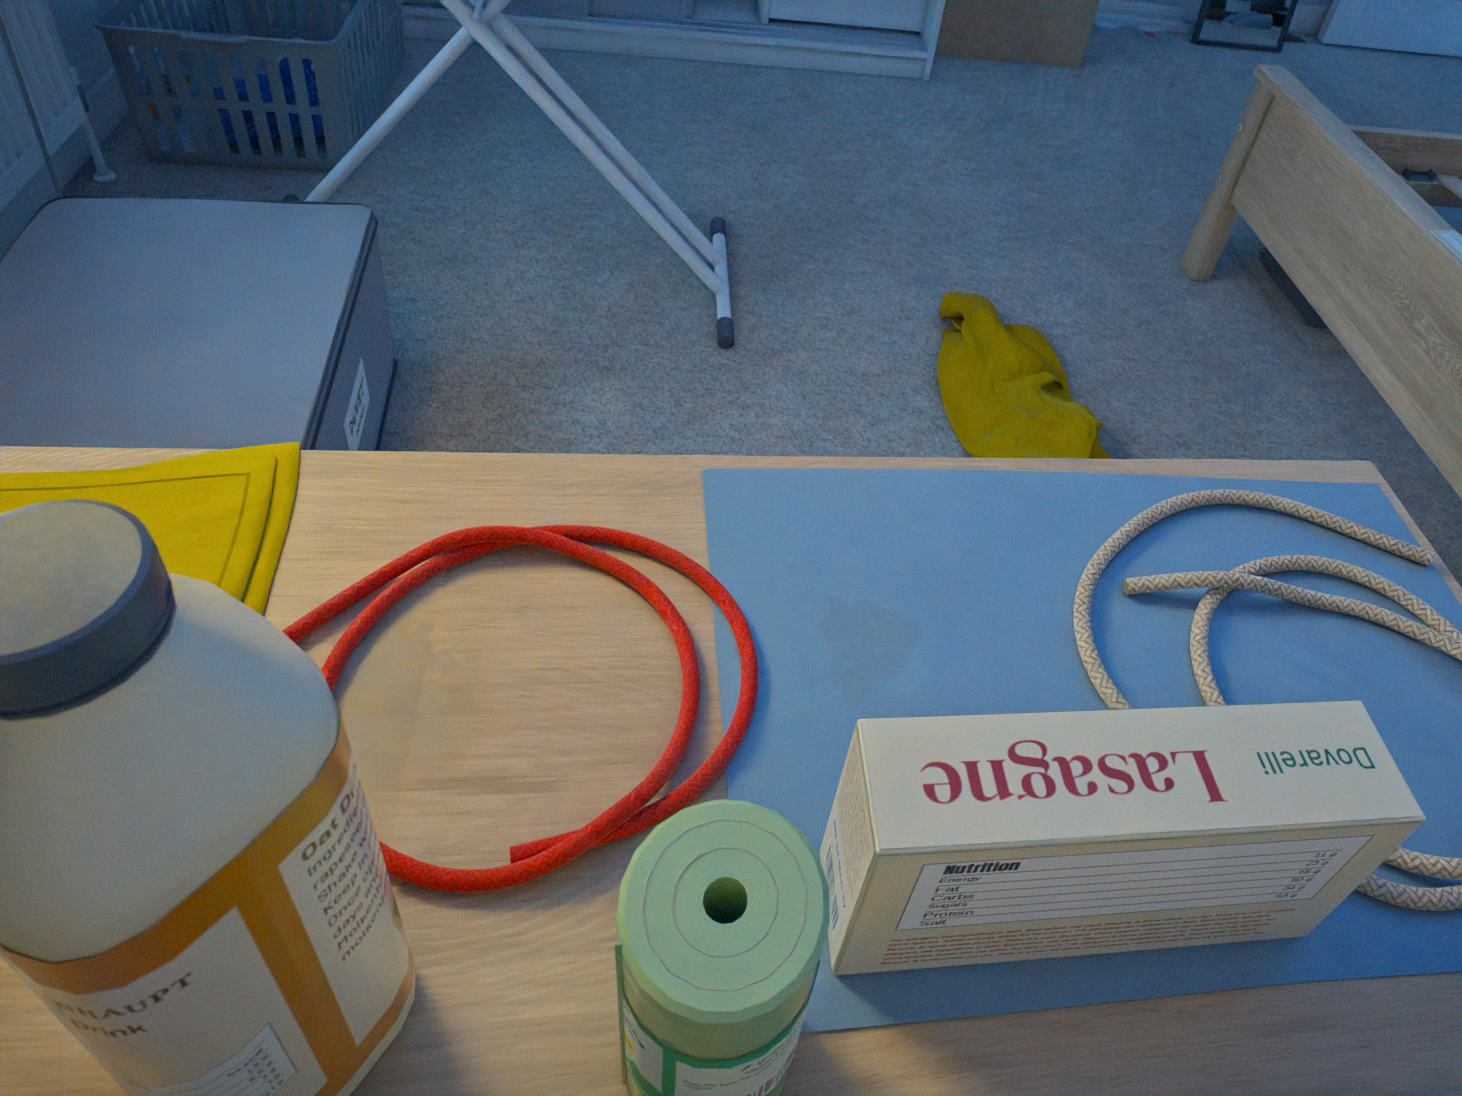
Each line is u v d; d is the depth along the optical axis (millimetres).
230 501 484
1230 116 2921
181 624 212
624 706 437
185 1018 230
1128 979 380
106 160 1966
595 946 363
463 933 360
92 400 1121
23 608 185
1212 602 517
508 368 1682
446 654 443
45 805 191
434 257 1881
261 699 221
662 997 249
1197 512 578
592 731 426
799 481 552
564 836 384
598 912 372
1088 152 2608
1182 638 507
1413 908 413
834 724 444
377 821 385
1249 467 615
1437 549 1669
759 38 2664
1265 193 1959
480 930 362
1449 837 443
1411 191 1626
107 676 191
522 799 400
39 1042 318
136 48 1943
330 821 245
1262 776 346
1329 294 1766
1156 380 1912
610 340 1774
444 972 350
